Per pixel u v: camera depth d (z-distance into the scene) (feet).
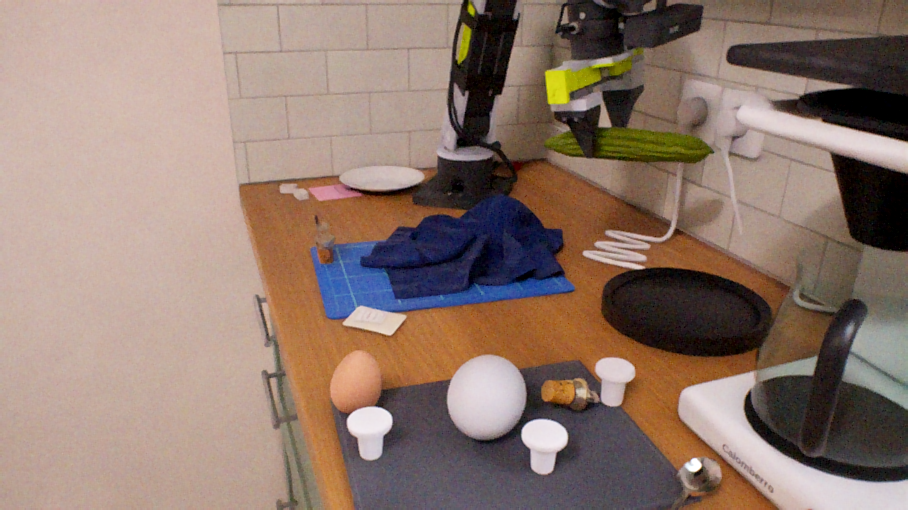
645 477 1.713
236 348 4.426
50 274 3.865
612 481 1.698
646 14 2.168
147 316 4.146
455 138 3.586
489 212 3.158
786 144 2.754
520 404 1.783
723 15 2.986
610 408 1.983
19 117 3.532
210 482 4.725
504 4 3.117
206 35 3.695
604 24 2.303
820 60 1.329
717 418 1.786
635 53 2.607
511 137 4.534
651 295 2.595
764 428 1.713
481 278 2.794
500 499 1.635
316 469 1.841
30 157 3.617
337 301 2.606
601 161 4.040
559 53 4.338
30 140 3.588
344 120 4.106
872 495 1.509
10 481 4.227
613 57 2.329
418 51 4.108
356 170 4.126
